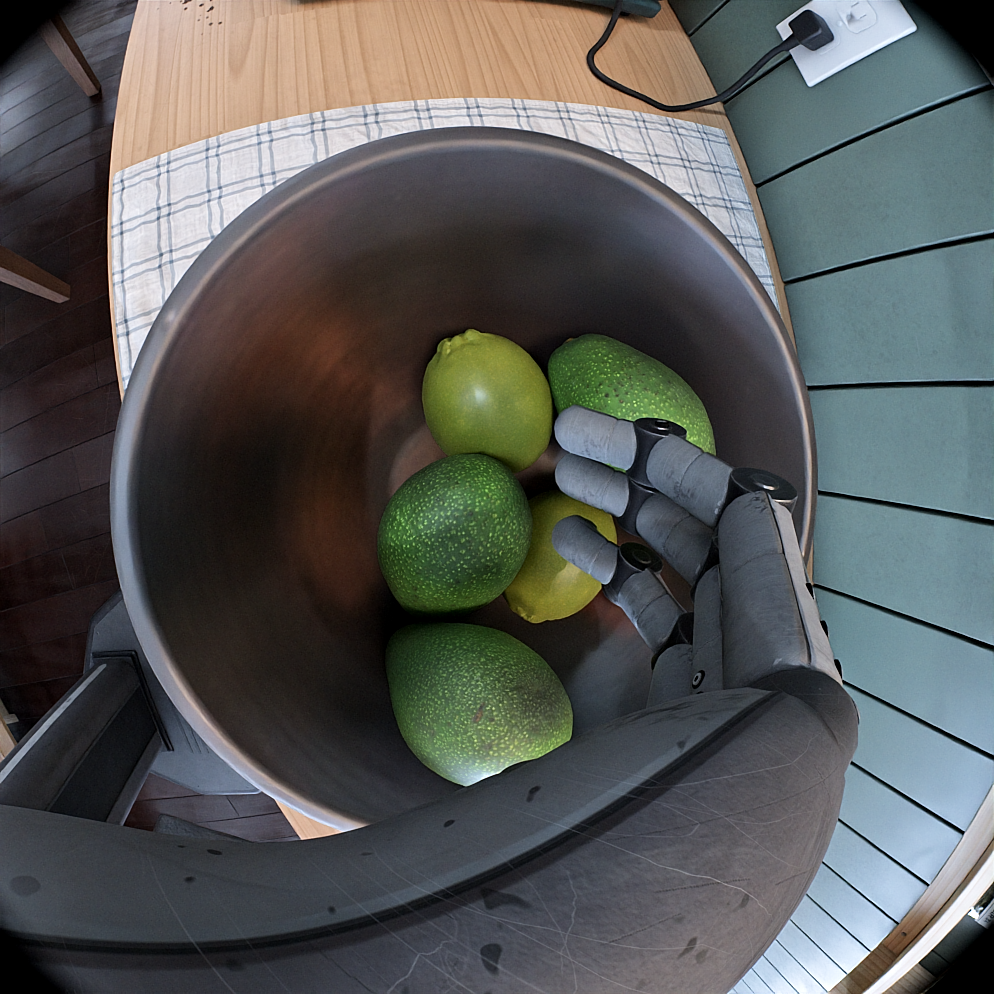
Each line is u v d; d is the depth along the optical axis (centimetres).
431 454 24.8
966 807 18.2
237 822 113.1
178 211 20.0
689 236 14.8
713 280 16.1
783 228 29.7
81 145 71.8
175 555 12.7
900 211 18.9
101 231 81.3
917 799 23.8
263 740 13.5
